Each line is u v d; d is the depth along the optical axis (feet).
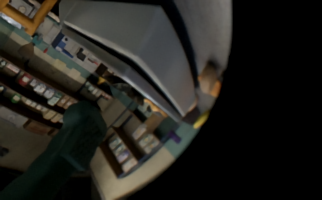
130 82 0.357
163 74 0.350
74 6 0.967
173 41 0.339
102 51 0.506
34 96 6.954
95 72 7.455
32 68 7.235
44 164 0.168
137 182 1.886
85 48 0.622
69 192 7.004
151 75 0.350
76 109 0.256
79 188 7.598
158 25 0.326
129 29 0.409
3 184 6.556
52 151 0.200
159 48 0.335
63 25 0.999
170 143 2.332
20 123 6.646
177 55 0.349
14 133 7.663
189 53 0.393
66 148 0.183
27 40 7.075
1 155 8.064
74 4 0.997
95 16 0.656
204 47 0.257
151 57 0.335
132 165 2.875
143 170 2.324
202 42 0.260
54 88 6.467
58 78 7.382
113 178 3.221
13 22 5.168
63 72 7.363
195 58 0.356
